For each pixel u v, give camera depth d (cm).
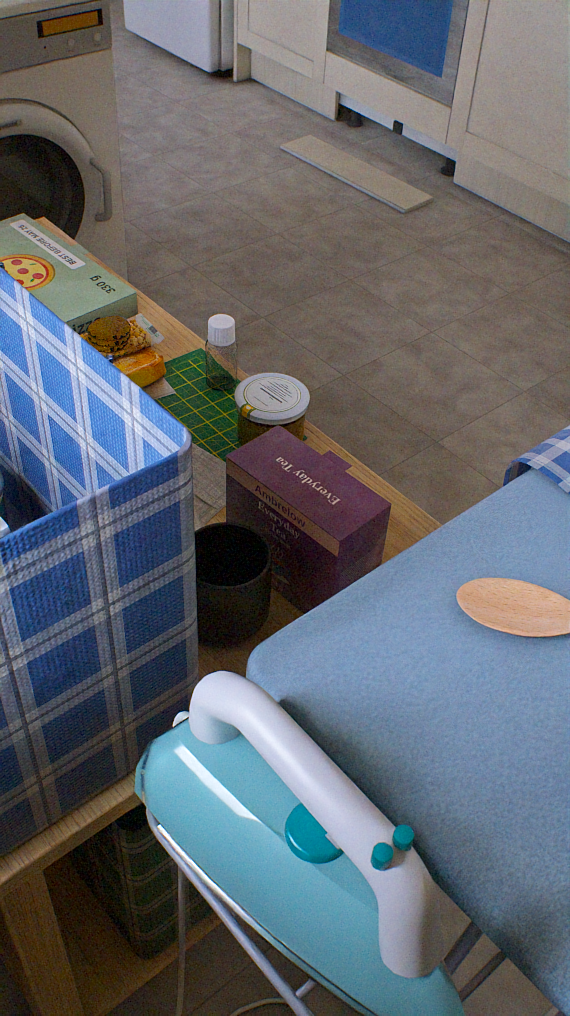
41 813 76.6
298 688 75.5
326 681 76.1
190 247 293.2
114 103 219.7
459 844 66.9
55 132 208.6
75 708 71.5
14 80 201.1
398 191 322.4
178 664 77.6
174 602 72.2
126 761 80.9
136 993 141.7
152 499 63.6
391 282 284.6
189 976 143.7
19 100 205.1
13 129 202.0
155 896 110.0
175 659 76.9
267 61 377.4
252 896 62.0
